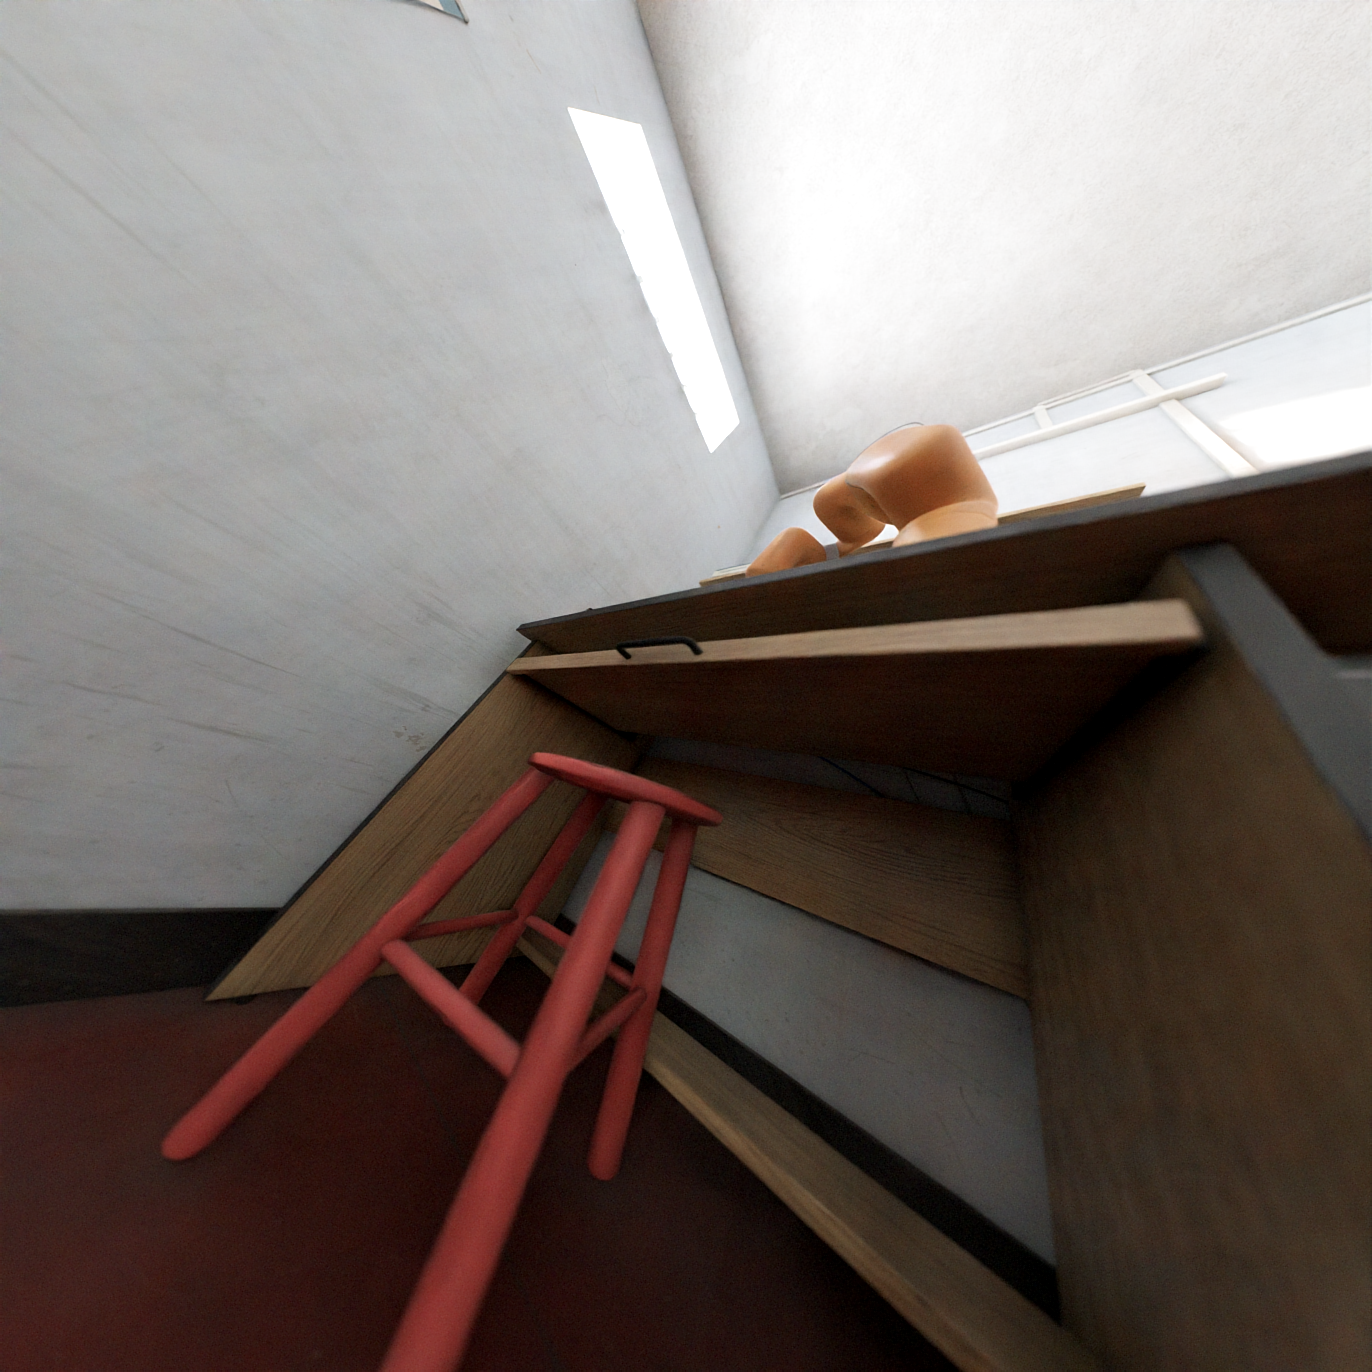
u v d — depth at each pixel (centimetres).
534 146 64.6
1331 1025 11.7
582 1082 42.3
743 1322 25.6
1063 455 99.9
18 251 29.0
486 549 61.5
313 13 41.5
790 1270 29.9
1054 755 32.4
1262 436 74.1
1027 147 84.6
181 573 36.2
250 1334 18.6
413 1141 30.1
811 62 83.3
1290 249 86.1
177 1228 21.3
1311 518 17.6
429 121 51.4
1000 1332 21.7
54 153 30.0
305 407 42.8
